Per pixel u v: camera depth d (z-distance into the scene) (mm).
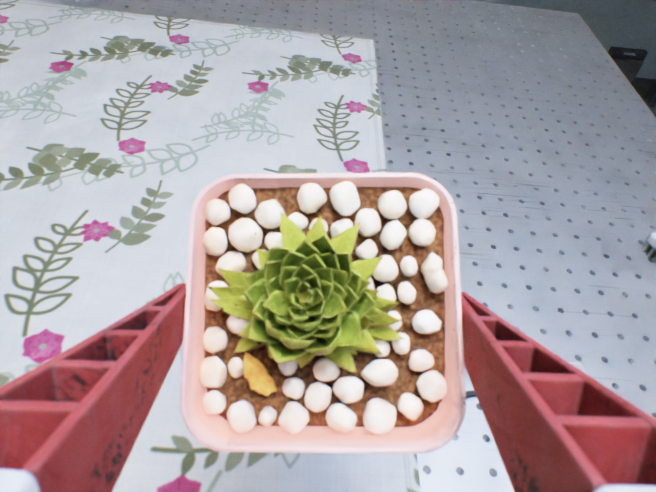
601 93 786
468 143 655
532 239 547
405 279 156
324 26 834
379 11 897
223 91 671
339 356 146
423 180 154
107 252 470
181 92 658
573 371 108
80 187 523
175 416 375
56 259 458
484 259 519
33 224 483
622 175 646
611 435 90
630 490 73
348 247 149
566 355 451
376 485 358
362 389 148
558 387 106
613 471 93
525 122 705
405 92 722
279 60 742
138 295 442
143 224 498
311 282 139
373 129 651
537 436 93
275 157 591
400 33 848
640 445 91
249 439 146
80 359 112
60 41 709
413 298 150
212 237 152
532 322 472
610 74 833
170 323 135
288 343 130
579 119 726
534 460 94
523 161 645
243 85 686
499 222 560
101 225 491
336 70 741
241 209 154
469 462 377
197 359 152
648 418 91
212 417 153
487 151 648
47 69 659
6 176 521
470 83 761
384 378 145
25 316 417
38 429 89
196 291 153
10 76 640
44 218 489
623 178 641
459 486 365
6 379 380
